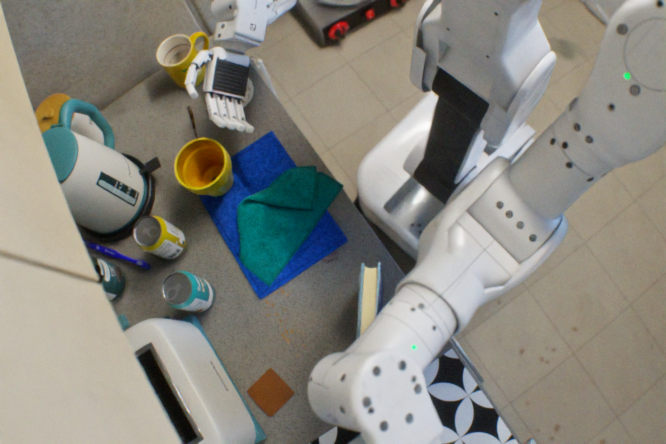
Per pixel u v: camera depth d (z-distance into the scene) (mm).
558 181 494
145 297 881
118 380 309
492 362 1615
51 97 878
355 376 393
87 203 783
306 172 900
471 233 532
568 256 1681
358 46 2033
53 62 845
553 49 1922
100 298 359
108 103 1036
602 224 1695
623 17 353
